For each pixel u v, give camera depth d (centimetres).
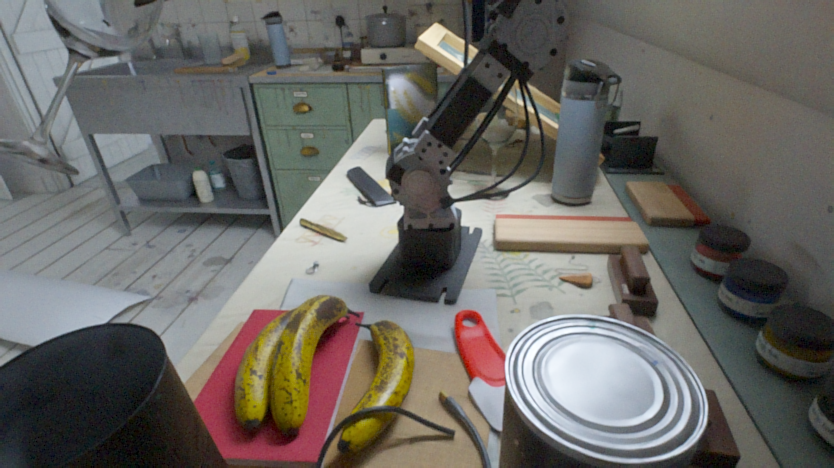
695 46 89.0
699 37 83.6
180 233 268.2
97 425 30.8
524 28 51.8
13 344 187.2
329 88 211.6
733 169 80.3
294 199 242.8
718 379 49.1
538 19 51.4
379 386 44.3
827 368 47.7
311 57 238.8
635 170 101.7
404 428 44.2
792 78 61.0
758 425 44.5
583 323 27.7
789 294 65.0
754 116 74.6
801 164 63.3
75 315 184.6
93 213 295.5
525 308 60.5
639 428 21.3
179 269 234.0
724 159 83.3
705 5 71.5
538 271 68.1
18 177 324.1
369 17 221.9
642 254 71.5
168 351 181.0
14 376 25.9
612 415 22.0
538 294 63.1
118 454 22.1
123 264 239.6
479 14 235.4
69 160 329.6
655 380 23.8
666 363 24.8
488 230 79.6
